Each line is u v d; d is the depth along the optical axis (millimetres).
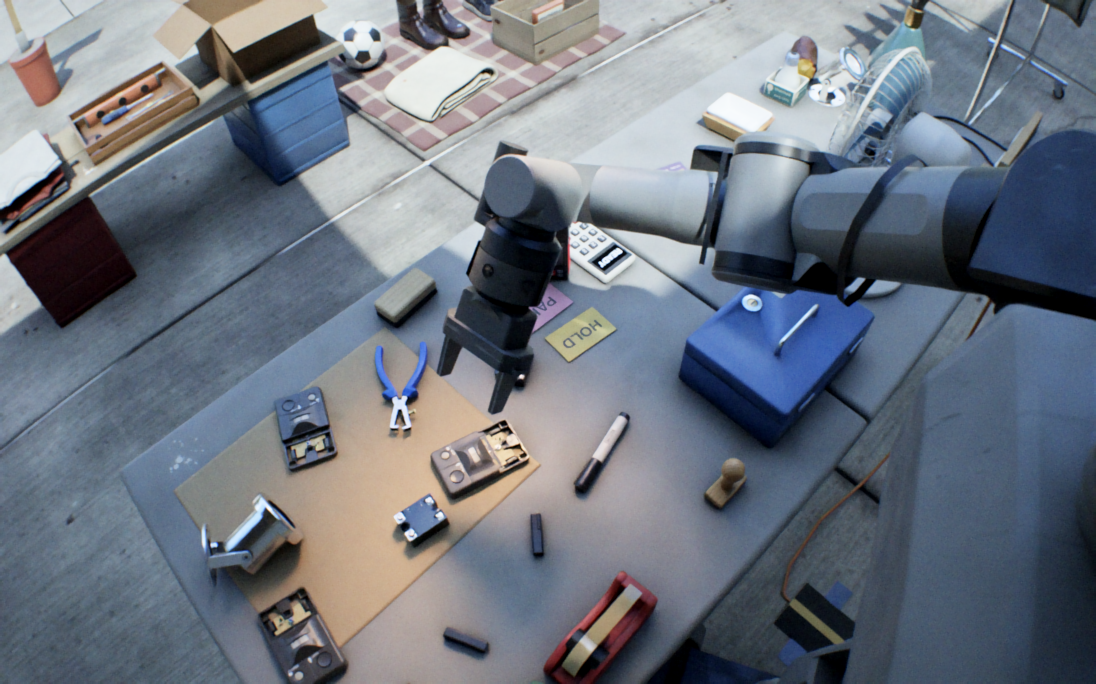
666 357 1084
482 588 876
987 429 283
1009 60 3023
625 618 826
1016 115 2721
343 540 918
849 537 1640
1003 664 211
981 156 1382
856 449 1786
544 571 888
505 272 744
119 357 2048
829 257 534
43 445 1855
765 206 561
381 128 2694
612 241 1211
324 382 1075
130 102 2153
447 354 846
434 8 3068
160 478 978
